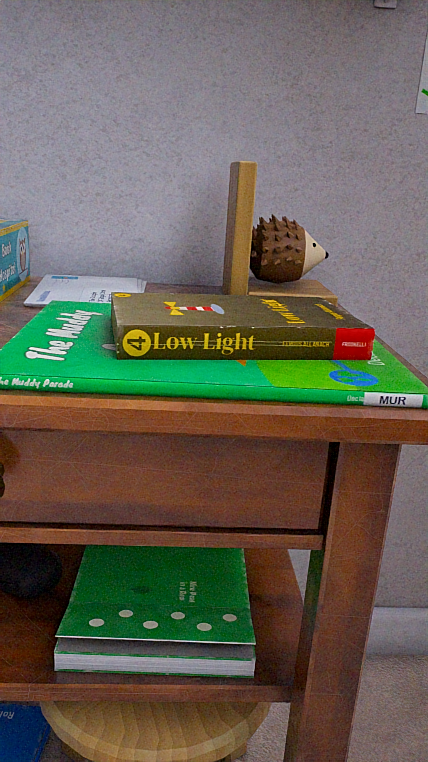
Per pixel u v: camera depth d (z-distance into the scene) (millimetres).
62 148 702
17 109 686
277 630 587
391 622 921
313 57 684
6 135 694
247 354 419
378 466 412
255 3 665
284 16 670
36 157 703
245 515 429
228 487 422
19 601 604
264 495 425
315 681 468
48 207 721
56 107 688
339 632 454
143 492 420
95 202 722
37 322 483
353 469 412
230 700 524
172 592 600
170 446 410
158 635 524
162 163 712
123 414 359
